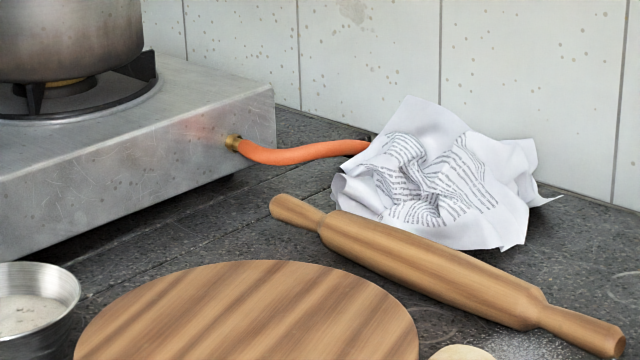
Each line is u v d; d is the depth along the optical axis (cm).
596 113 99.2
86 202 92.4
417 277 84.7
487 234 90.4
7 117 96.7
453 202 90.1
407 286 86.5
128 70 105.0
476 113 108.8
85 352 72.4
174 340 73.5
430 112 101.6
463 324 82.4
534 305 78.8
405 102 100.4
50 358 76.6
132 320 76.1
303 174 109.7
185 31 136.9
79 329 83.3
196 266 92.2
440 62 109.9
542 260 91.5
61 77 96.7
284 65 126.1
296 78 125.4
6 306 80.8
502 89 105.6
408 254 85.5
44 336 74.7
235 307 77.3
